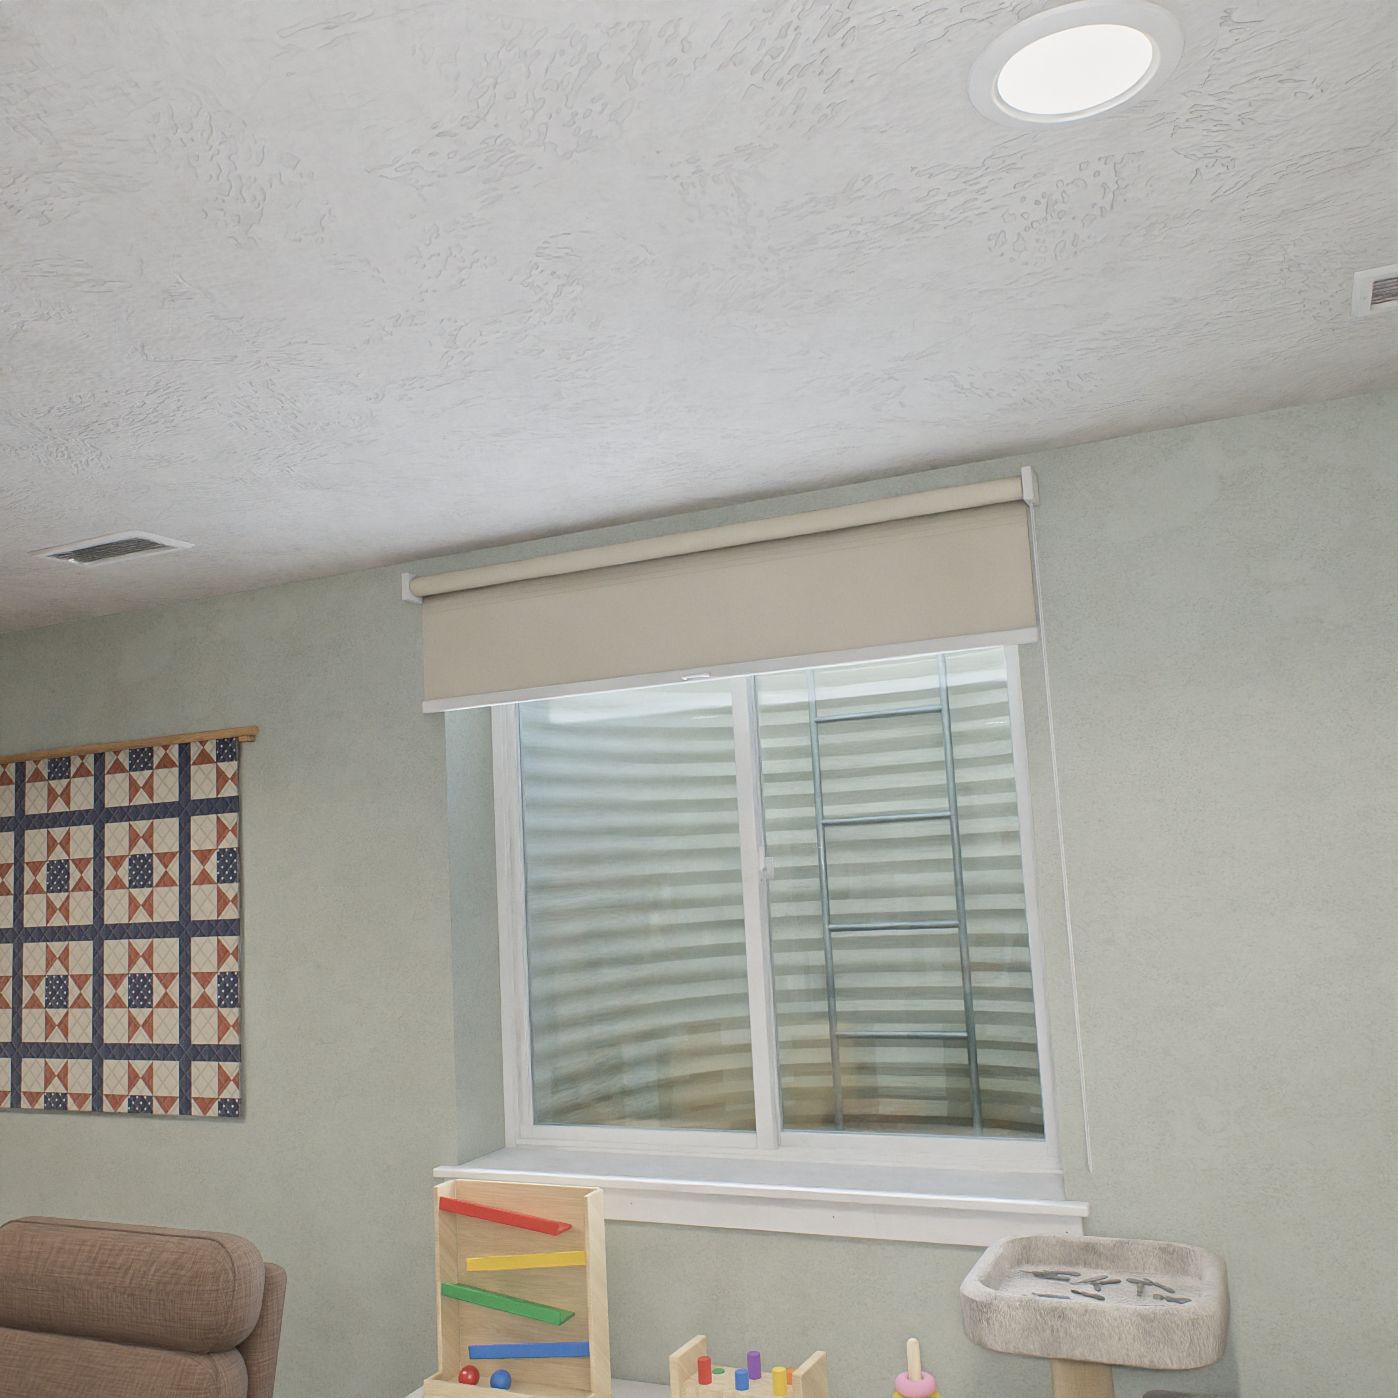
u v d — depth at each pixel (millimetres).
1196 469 2189
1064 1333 1795
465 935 2771
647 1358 2450
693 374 1854
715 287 1577
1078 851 2210
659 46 1107
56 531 2477
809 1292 2332
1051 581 2272
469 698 2729
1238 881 2101
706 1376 2234
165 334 1627
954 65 1156
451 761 2789
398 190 1316
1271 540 2129
